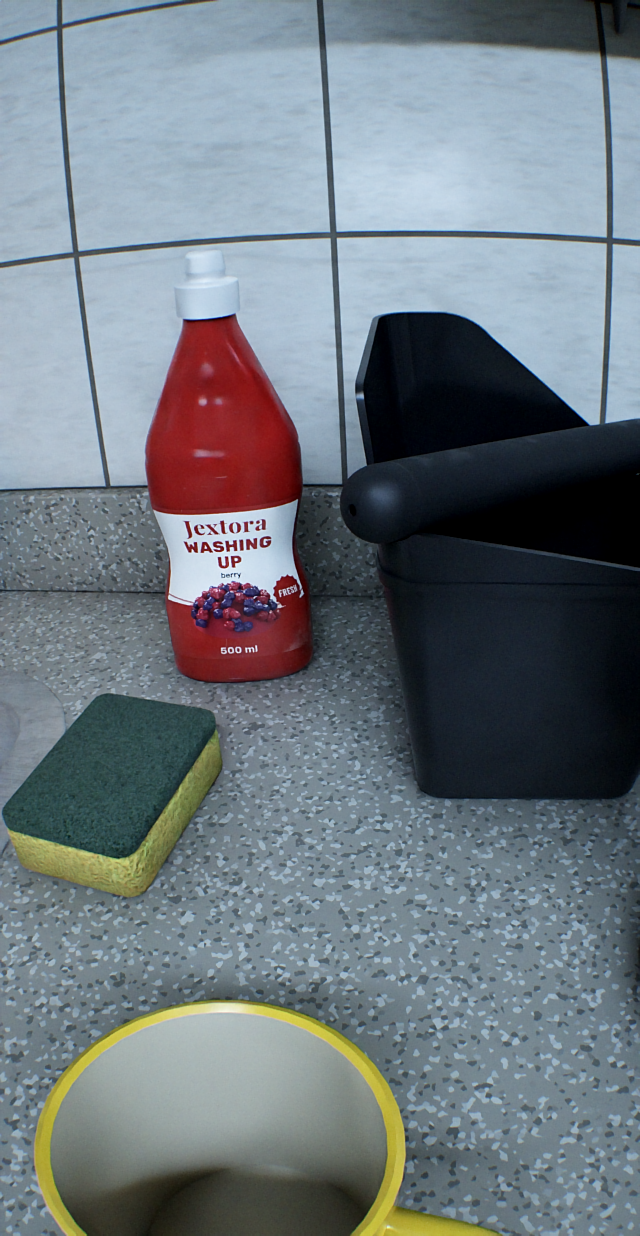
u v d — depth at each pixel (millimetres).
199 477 422
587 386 479
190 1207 232
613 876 352
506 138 412
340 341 486
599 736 364
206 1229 225
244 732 450
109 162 443
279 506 436
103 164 444
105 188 452
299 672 493
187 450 416
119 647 525
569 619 328
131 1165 212
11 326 503
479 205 434
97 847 343
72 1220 150
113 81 416
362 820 392
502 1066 280
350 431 514
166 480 426
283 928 341
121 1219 204
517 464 344
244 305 482
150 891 360
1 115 430
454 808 395
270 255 464
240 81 411
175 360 407
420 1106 269
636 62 372
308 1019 198
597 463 385
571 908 339
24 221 466
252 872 368
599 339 463
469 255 450
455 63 392
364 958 326
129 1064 200
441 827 385
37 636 541
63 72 414
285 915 347
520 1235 221
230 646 471
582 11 360
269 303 479
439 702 360
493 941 329
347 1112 204
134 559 568
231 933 340
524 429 443
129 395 519
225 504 430
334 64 401
